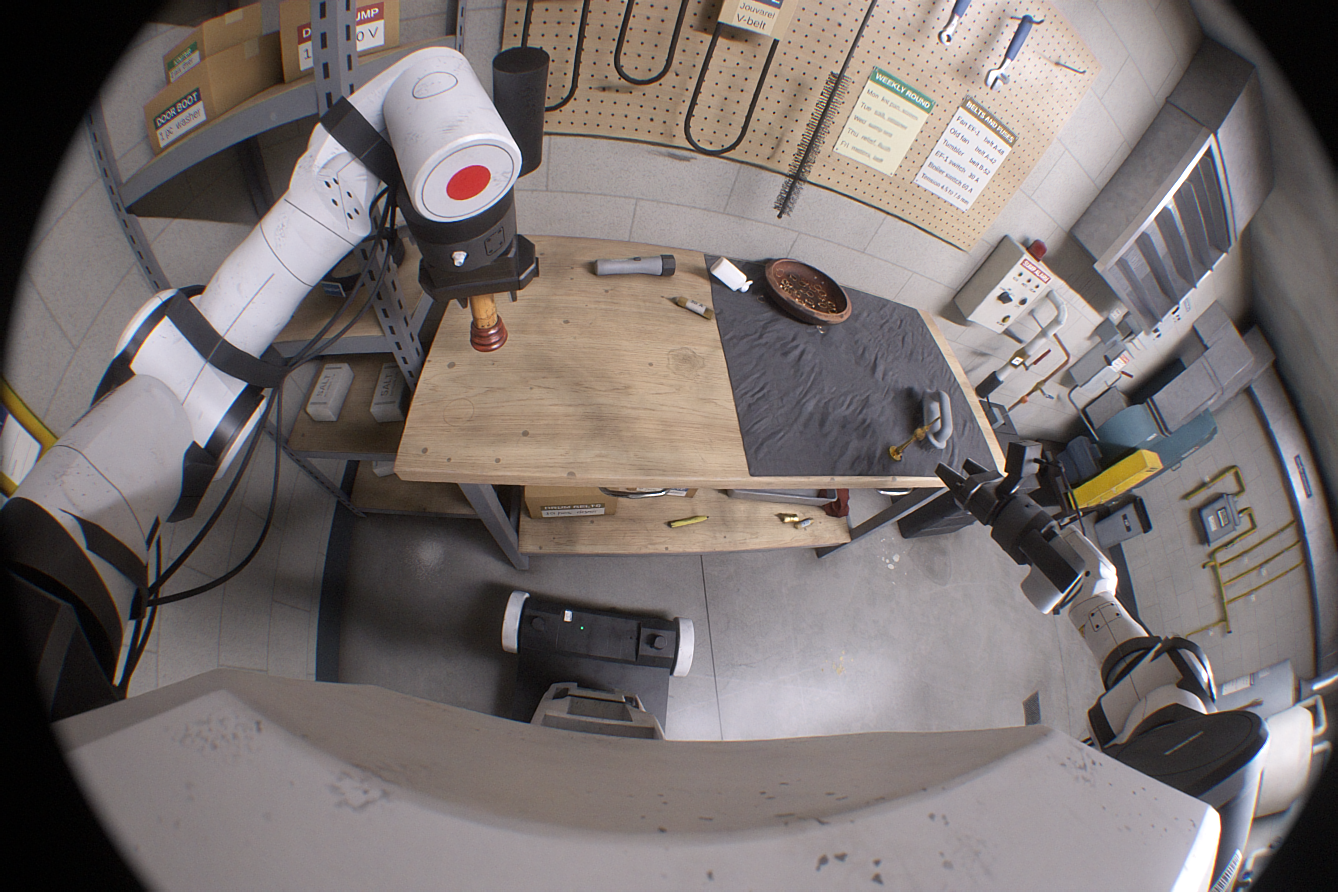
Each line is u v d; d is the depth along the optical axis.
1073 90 0.357
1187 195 0.328
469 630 1.109
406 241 0.617
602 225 0.799
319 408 0.741
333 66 0.145
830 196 0.770
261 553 0.596
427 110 0.118
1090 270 0.873
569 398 0.596
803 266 0.916
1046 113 0.445
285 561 0.699
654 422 0.616
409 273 0.577
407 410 0.882
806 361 0.785
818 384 0.760
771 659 1.334
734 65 0.485
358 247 0.355
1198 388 1.016
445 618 1.100
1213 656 0.994
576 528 1.148
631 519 1.210
